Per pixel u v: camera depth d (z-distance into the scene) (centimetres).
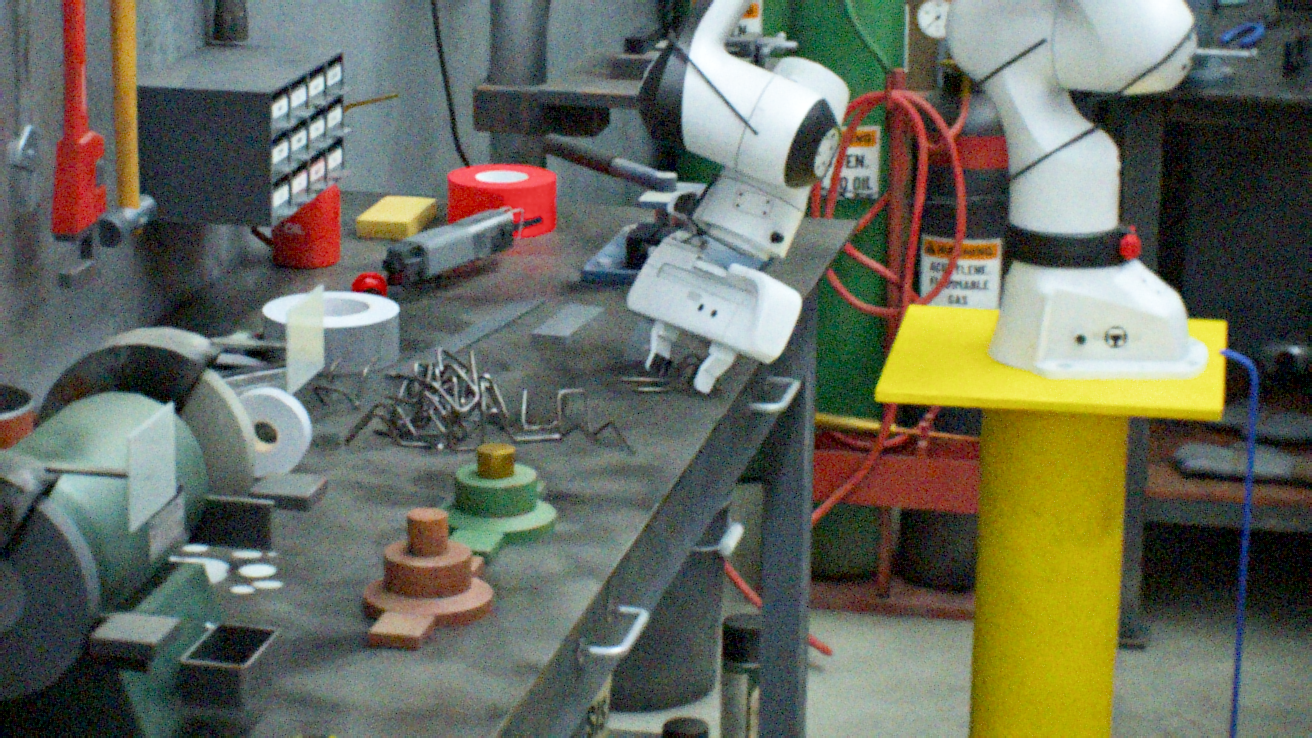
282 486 251.1
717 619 487.3
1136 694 487.8
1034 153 341.5
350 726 240.5
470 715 242.7
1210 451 509.6
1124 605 506.1
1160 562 544.9
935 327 360.7
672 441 308.2
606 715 381.1
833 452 508.8
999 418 347.7
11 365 312.0
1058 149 340.2
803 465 392.2
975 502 505.1
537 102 427.8
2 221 307.8
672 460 302.5
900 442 514.9
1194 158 578.0
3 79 306.2
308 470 299.2
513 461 282.5
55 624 221.9
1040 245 342.5
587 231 387.3
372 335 329.5
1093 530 347.7
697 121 314.9
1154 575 538.7
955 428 519.5
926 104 501.2
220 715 242.3
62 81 320.1
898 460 506.6
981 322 362.7
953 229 512.9
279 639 240.9
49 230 319.2
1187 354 345.7
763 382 354.5
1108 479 347.5
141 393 250.5
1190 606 524.3
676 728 390.7
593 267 365.2
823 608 523.6
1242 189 577.1
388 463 301.4
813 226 390.1
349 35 408.4
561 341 340.0
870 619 519.4
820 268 370.9
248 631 241.7
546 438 307.8
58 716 231.9
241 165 335.7
